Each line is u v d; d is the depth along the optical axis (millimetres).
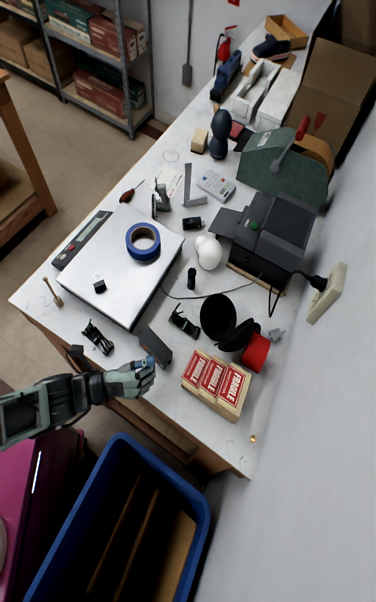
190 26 2175
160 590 880
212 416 646
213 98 1302
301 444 414
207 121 1250
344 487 277
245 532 512
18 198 1882
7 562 712
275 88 1293
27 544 795
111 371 564
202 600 628
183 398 659
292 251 714
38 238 1993
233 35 2078
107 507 1064
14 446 830
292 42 1644
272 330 742
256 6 1908
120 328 732
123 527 1010
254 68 1370
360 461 268
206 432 629
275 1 1844
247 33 2026
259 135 1015
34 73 2836
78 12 2216
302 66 1590
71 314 739
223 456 609
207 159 1120
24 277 1830
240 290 826
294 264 733
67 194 2230
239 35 2059
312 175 915
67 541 758
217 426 637
